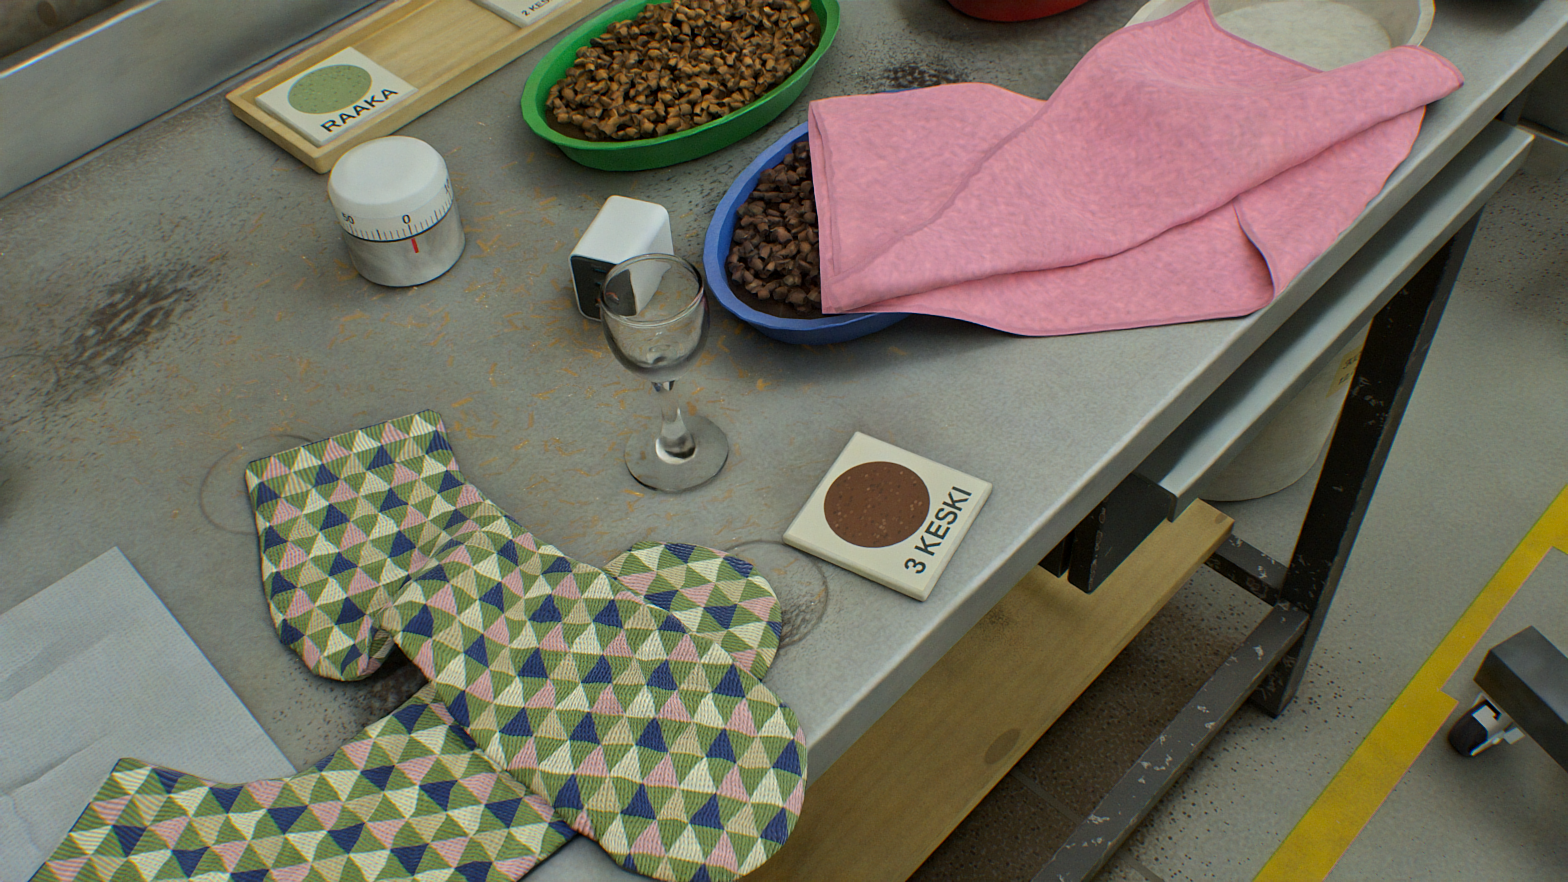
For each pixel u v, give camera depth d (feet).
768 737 2.007
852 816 4.387
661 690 2.035
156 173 2.931
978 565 2.217
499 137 2.956
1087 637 4.755
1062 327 2.528
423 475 2.344
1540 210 7.041
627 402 2.468
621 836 1.914
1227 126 2.703
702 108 2.849
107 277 2.735
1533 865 4.946
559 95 2.883
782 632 2.155
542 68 2.937
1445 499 5.952
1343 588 5.696
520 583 2.172
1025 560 2.289
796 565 2.233
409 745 2.022
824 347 2.530
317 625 2.167
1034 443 2.368
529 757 1.977
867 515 2.262
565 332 2.584
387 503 2.310
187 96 3.074
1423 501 5.951
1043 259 2.542
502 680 2.056
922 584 2.174
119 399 2.529
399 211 2.551
